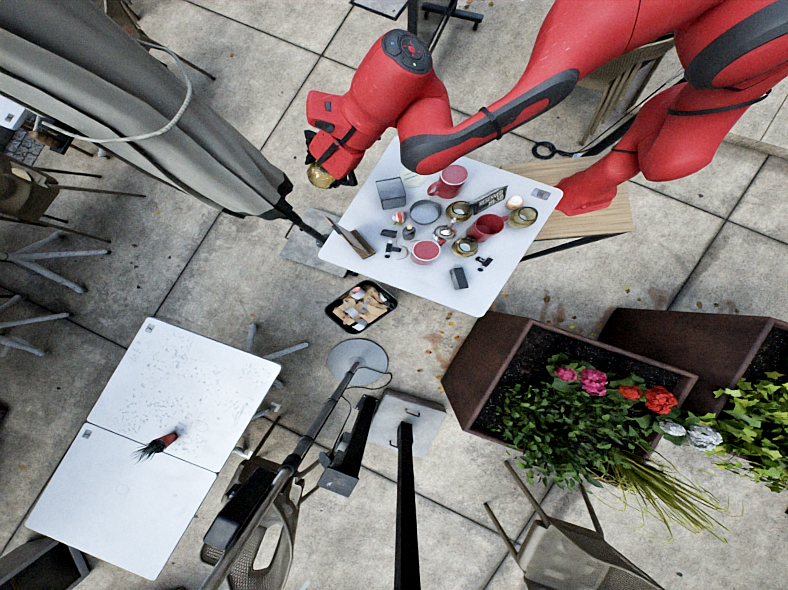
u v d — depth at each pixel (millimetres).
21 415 1944
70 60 353
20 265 1736
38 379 1944
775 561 1668
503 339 1243
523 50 1827
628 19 251
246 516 516
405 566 789
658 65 1709
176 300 1907
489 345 1352
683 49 300
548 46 278
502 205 740
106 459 1133
